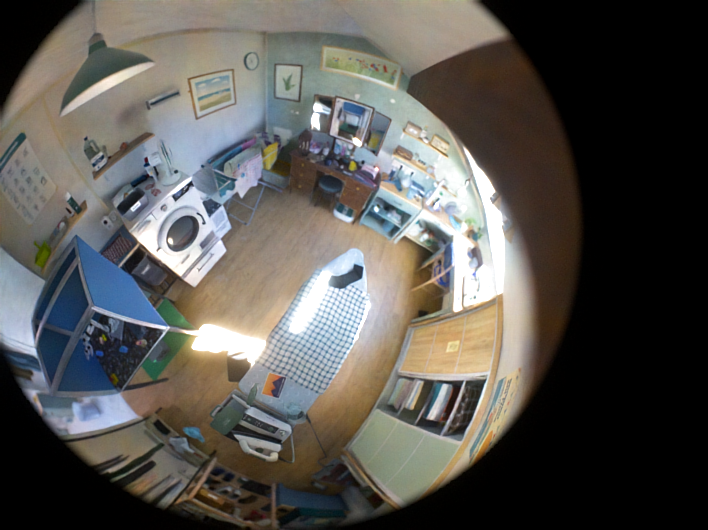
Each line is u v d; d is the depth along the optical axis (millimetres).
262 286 1883
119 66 143
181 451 495
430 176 1420
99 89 225
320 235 2299
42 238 432
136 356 712
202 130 1589
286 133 2301
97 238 1005
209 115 1544
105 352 643
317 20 696
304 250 2163
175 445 527
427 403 540
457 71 116
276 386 673
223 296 1792
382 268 2017
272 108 2173
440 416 326
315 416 1027
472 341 544
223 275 1938
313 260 2085
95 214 924
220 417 453
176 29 558
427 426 377
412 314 1624
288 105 2016
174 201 1092
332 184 2215
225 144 2009
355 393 1154
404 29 193
